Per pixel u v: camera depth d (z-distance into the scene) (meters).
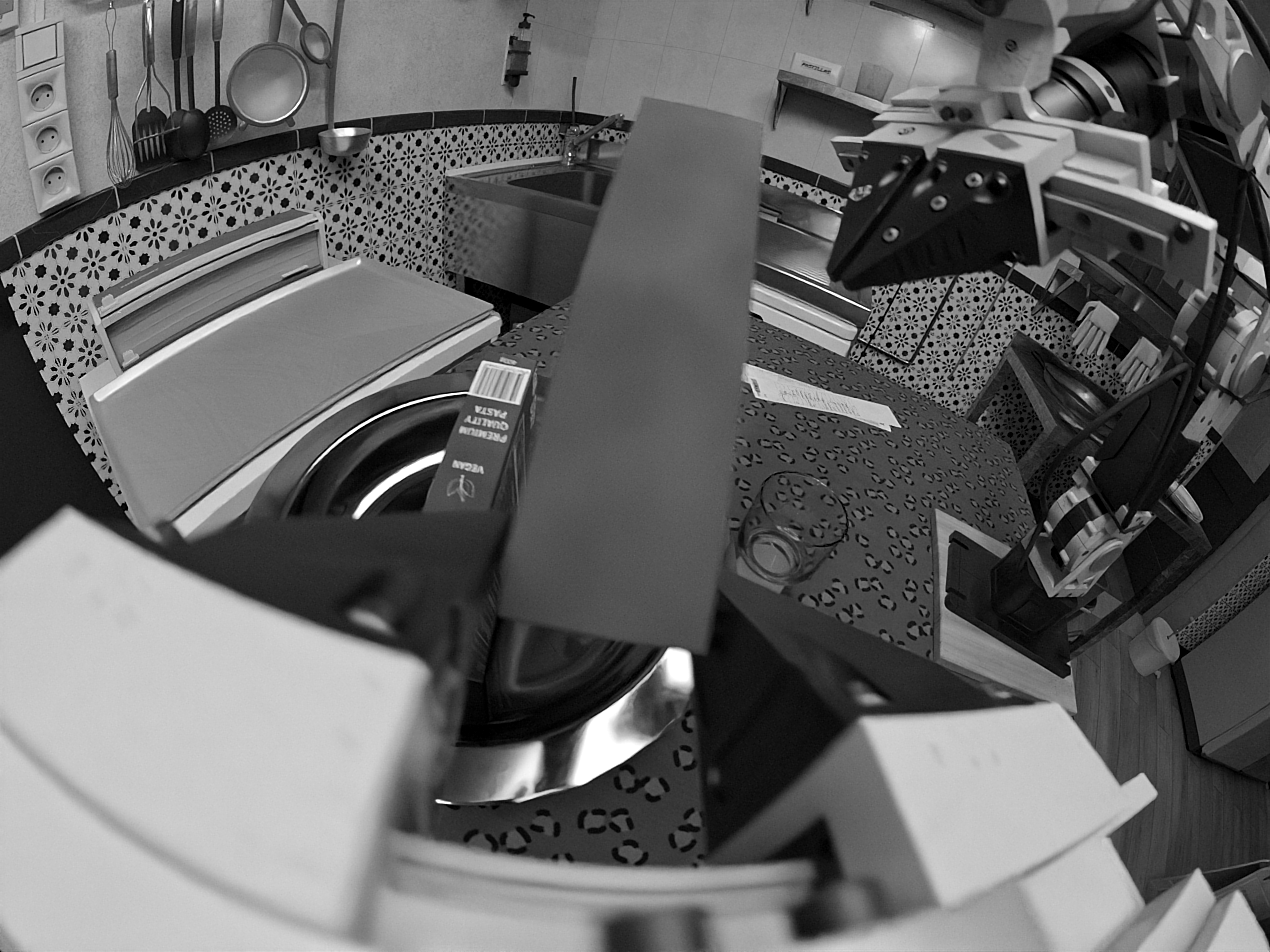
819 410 0.670
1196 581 1.301
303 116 0.629
